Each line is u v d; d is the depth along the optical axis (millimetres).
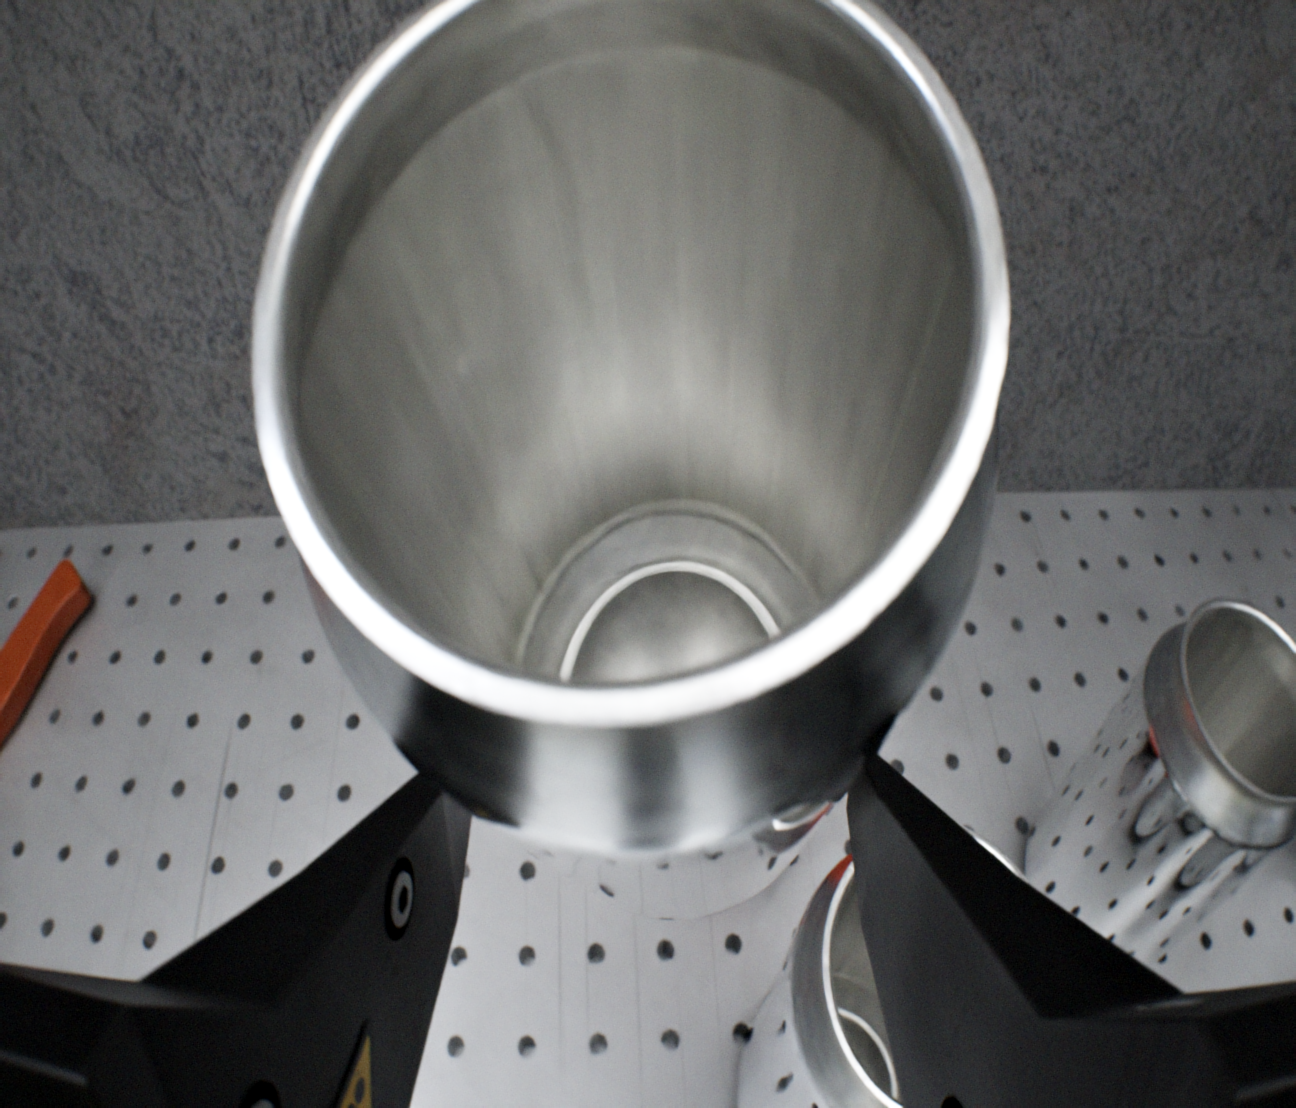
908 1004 96
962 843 94
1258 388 357
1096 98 264
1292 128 266
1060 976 70
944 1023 85
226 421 341
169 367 320
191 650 340
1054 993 68
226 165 267
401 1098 95
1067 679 340
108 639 341
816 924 180
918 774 317
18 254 276
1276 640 213
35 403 324
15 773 302
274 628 348
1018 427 369
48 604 331
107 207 270
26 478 351
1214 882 204
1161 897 219
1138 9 241
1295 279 313
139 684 329
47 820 292
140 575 361
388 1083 92
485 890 290
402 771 314
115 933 271
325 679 335
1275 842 190
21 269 280
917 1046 93
